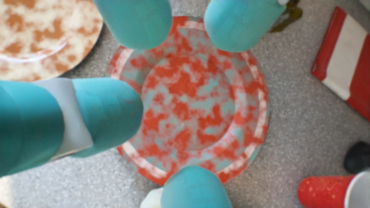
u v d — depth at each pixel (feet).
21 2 1.083
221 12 0.268
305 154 1.410
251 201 1.279
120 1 0.230
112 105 0.223
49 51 1.074
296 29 1.517
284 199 1.333
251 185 1.291
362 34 1.661
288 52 1.475
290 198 1.344
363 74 1.608
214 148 1.232
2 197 0.975
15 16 1.068
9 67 1.004
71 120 0.187
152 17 0.249
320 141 1.452
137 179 1.139
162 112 1.196
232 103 1.307
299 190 1.349
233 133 1.264
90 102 0.207
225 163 1.208
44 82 0.181
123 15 0.240
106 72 1.104
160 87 1.211
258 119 1.290
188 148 1.207
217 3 0.272
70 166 1.069
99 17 1.135
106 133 0.219
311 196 1.244
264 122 1.294
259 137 1.273
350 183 1.046
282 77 1.438
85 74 1.139
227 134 1.269
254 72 1.321
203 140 1.234
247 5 0.252
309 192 1.264
